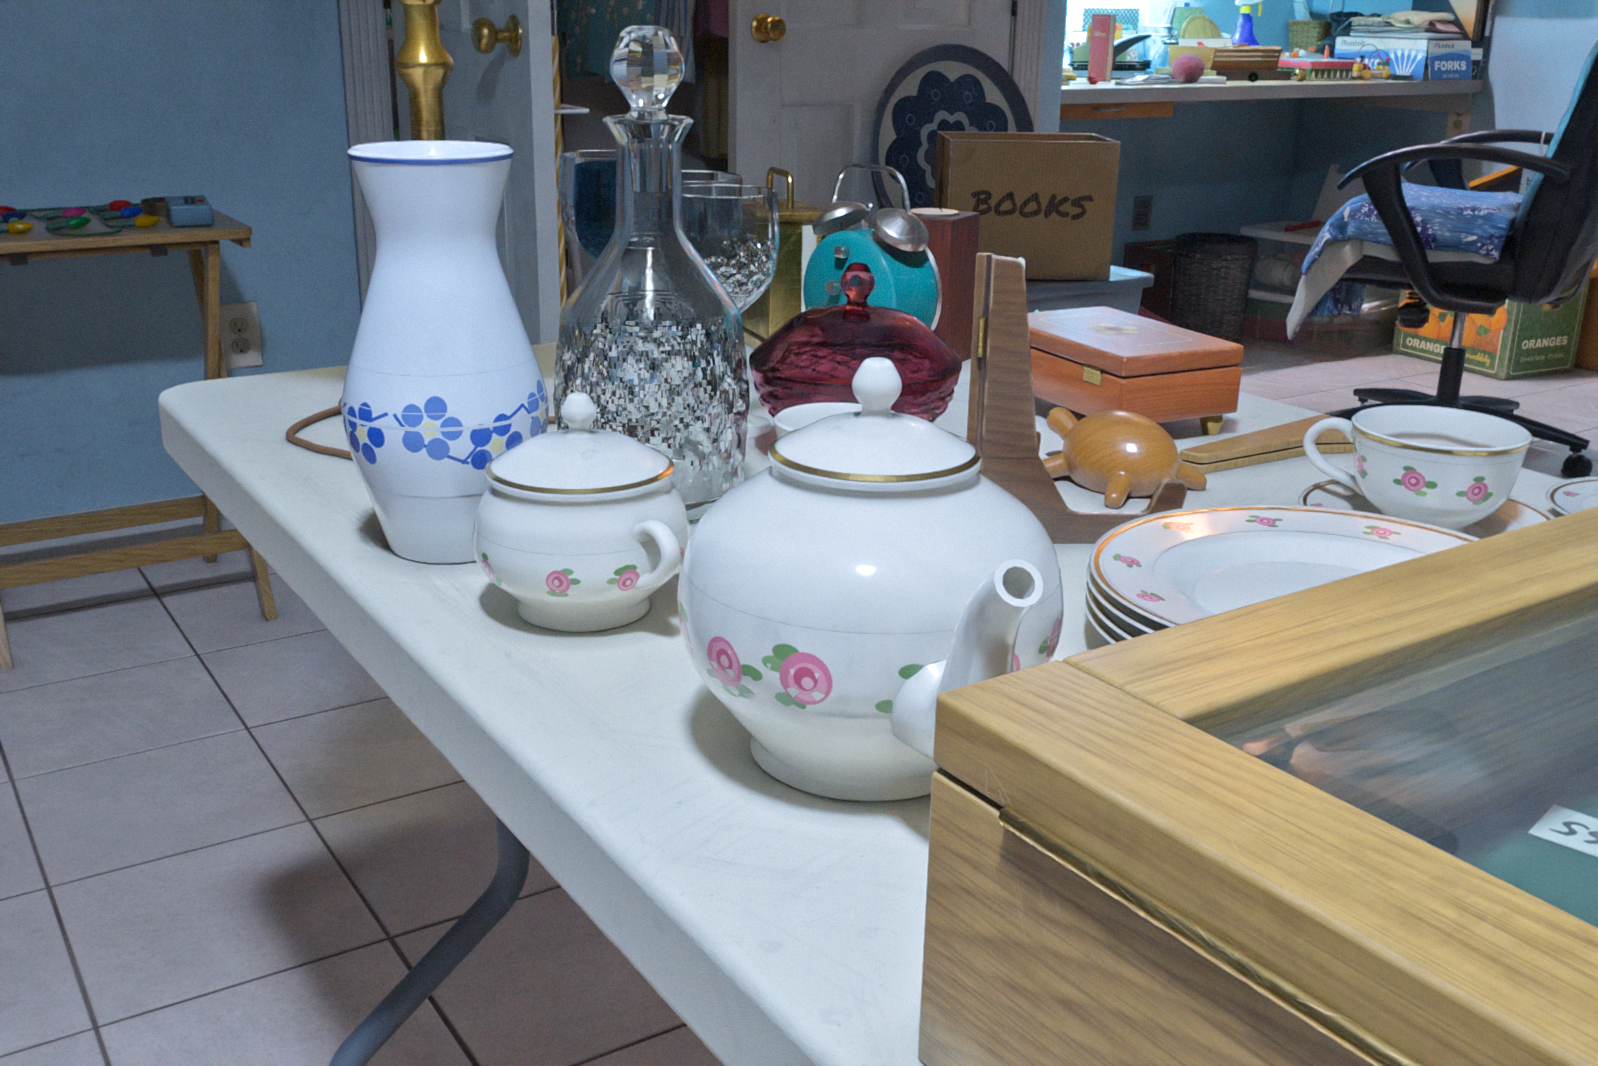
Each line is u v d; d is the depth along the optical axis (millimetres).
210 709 2303
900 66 3504
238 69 2777
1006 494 562
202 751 2175
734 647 523
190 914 1791
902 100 3542
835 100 3468
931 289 1120
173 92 2730
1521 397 4299
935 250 1178
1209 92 4217
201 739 2210
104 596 2726
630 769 573
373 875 1876
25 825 1979
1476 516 796
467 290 736
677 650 679
